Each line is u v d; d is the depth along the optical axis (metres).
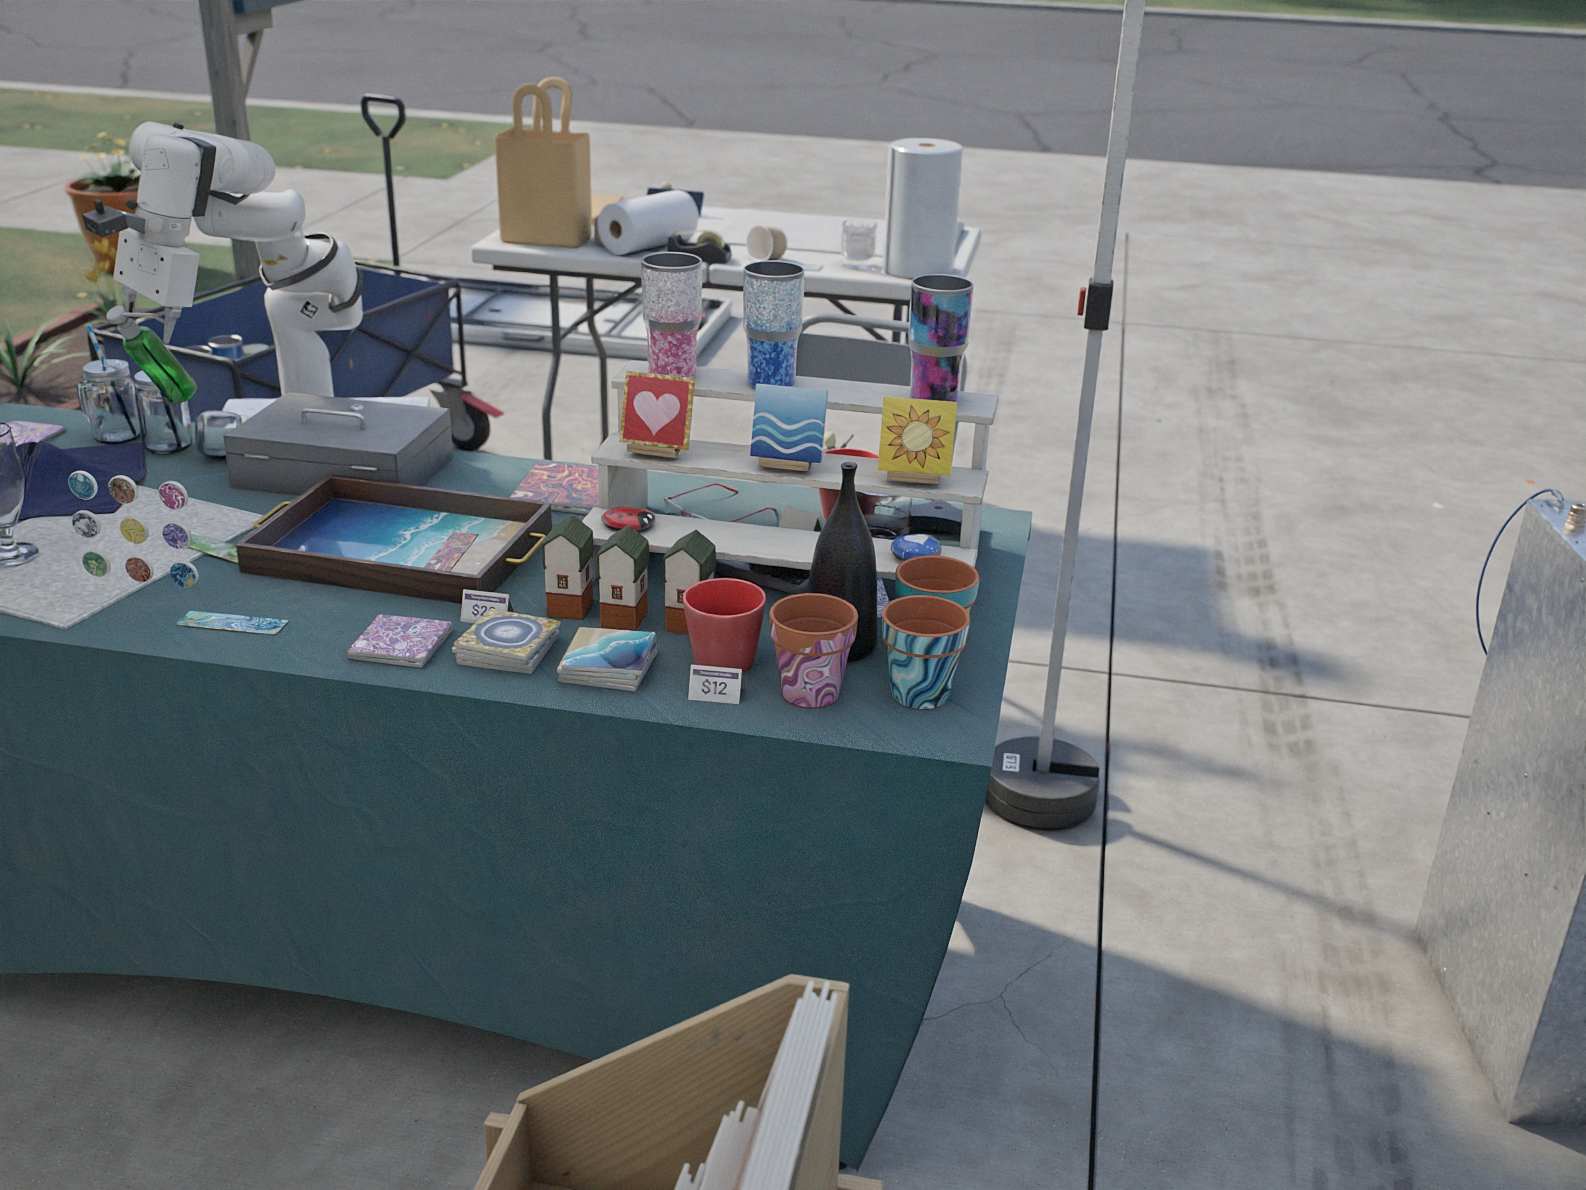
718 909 2.012
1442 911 2.626
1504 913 2.388
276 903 2.175
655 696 1.945
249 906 2.189
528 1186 1.458
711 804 1.932
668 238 3.791
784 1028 1.327
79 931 2.288
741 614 1.941
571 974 2.128
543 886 2.055
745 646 1.974
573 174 3.793
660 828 1.966
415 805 2.030
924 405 2.141
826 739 1.867
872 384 2.297
